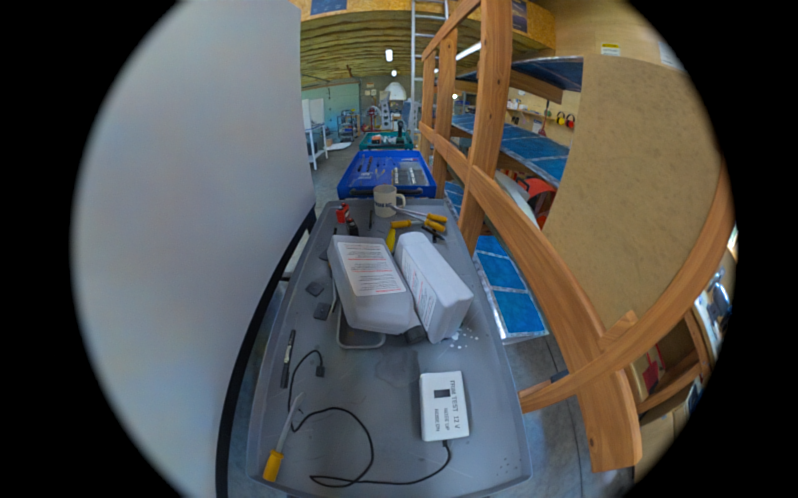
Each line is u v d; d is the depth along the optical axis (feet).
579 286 0.734
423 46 9.169
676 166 0.179
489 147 1.858
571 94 4.985
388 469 0.642
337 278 1.333
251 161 1.471
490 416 0.868
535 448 1.920
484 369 1.120
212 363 0.897
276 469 0.488
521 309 2.504
